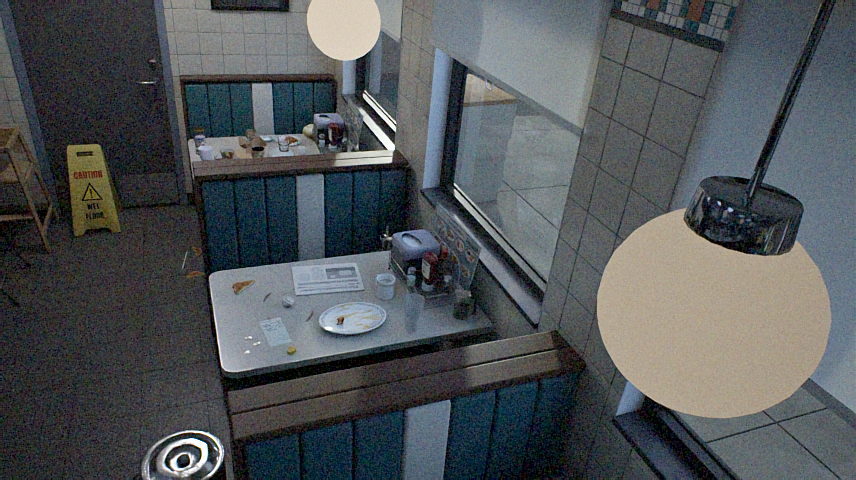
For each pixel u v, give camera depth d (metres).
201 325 3.610
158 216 4.691
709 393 0.647
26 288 3.774
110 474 2.683
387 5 3.426
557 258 2.141
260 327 2.469
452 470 1.996
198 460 2.265
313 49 4.651
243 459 1.669
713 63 1.436
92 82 4.234
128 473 2.694
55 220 4.505
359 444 1.787
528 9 2.099
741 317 0.614
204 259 3.166
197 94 4.414
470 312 2.685
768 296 0.615
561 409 2.064
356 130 4.037
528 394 1.967
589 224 1.947
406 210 3.581
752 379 0.628
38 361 3.241
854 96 1.127
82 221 4.331
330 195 3.276
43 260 4.048
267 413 1.682
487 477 2.086
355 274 2.855
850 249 1.165
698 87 1.484
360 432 1.766
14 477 2.632
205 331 3.566
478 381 1.867
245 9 4.324
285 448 1.687
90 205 4.324
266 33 4.474
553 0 1.958
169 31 4.237
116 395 3.080
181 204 4.878
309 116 4.787
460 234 2.728
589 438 2.083
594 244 1.935
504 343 2.039
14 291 3.738
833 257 1.197
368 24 2.018
